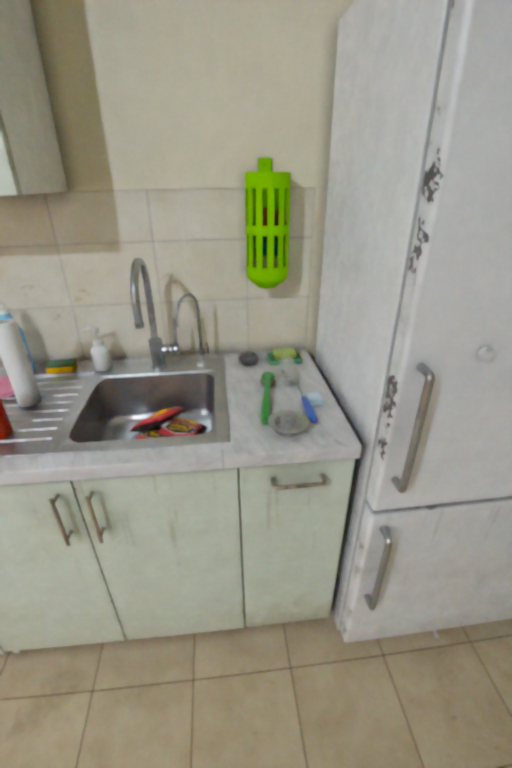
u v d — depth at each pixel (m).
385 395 0.814
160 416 1.131
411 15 0.606
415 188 0.640
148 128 1.033
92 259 1.183
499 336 0.722
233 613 1.204
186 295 1.113
